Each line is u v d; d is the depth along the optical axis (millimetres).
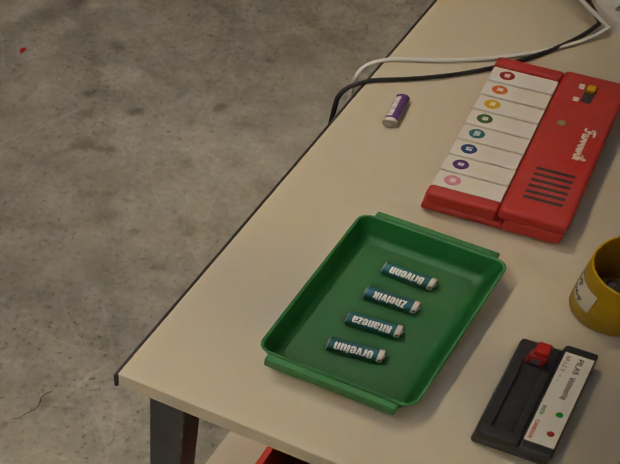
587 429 1027
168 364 1059
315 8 2573
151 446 1227
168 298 2090
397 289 1110
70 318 2060
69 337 2036
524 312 1101
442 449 1012
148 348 1069
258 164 2290
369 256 1134
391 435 1019
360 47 2499
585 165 1166
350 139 1233
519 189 1145
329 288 1109
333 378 1016
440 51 1318
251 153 2307
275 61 2468
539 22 1350
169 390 1043
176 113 2370
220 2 2579
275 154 2307
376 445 1013
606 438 1022
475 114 1215
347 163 1212
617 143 1236
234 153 2307
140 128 2343
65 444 1909
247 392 1043
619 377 1060
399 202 1181
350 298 1103
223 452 1662
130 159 2292
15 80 2420
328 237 1152
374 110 1260
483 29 1341
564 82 1237
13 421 1934
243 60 2468
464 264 1118
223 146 2318
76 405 1954
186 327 1084
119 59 2464
